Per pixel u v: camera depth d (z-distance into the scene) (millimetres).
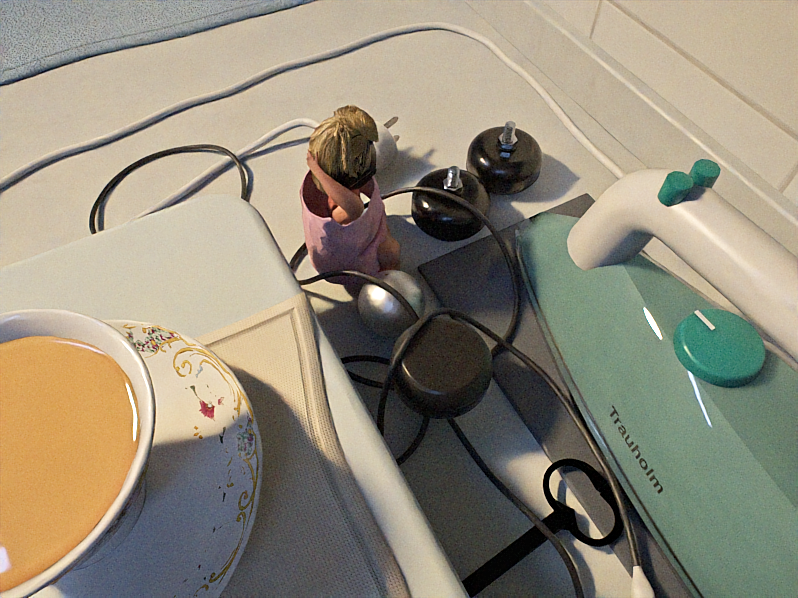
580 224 329
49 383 204
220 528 224
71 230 443
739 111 400
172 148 487
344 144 309
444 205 414
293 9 610
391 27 591
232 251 315
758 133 394
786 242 390
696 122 434
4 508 180
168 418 254
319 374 273
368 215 357
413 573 226
